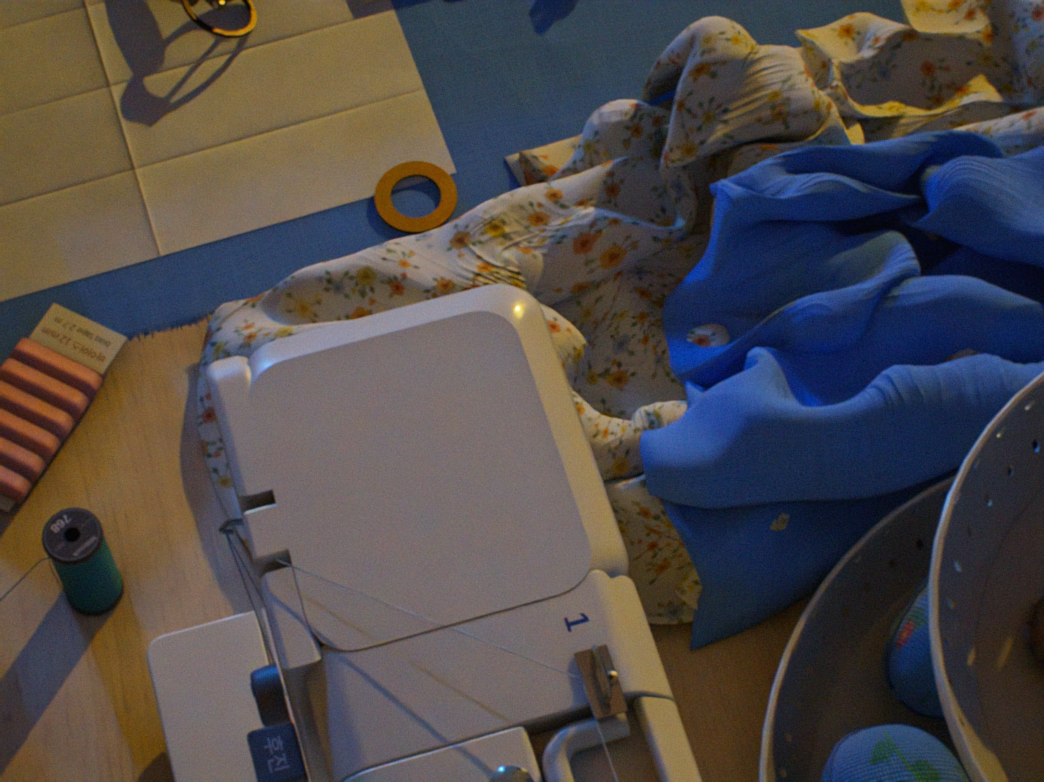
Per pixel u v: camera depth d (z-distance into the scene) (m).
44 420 0.993
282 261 1.046
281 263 1.045
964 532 0.766
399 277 1.012
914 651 0.892
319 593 0.640
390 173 1.065
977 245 0.985
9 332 1.029
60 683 0.945
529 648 0.631
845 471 0.924
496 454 0.661
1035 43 1.064
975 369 0.934
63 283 1.041
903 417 0.923
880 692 0.932
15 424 0.992
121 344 1.017
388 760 0.616
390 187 1.061
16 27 1.115
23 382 1.002
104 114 1.088
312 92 1.093
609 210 1.028
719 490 0.920
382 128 1.082
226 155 1.075
